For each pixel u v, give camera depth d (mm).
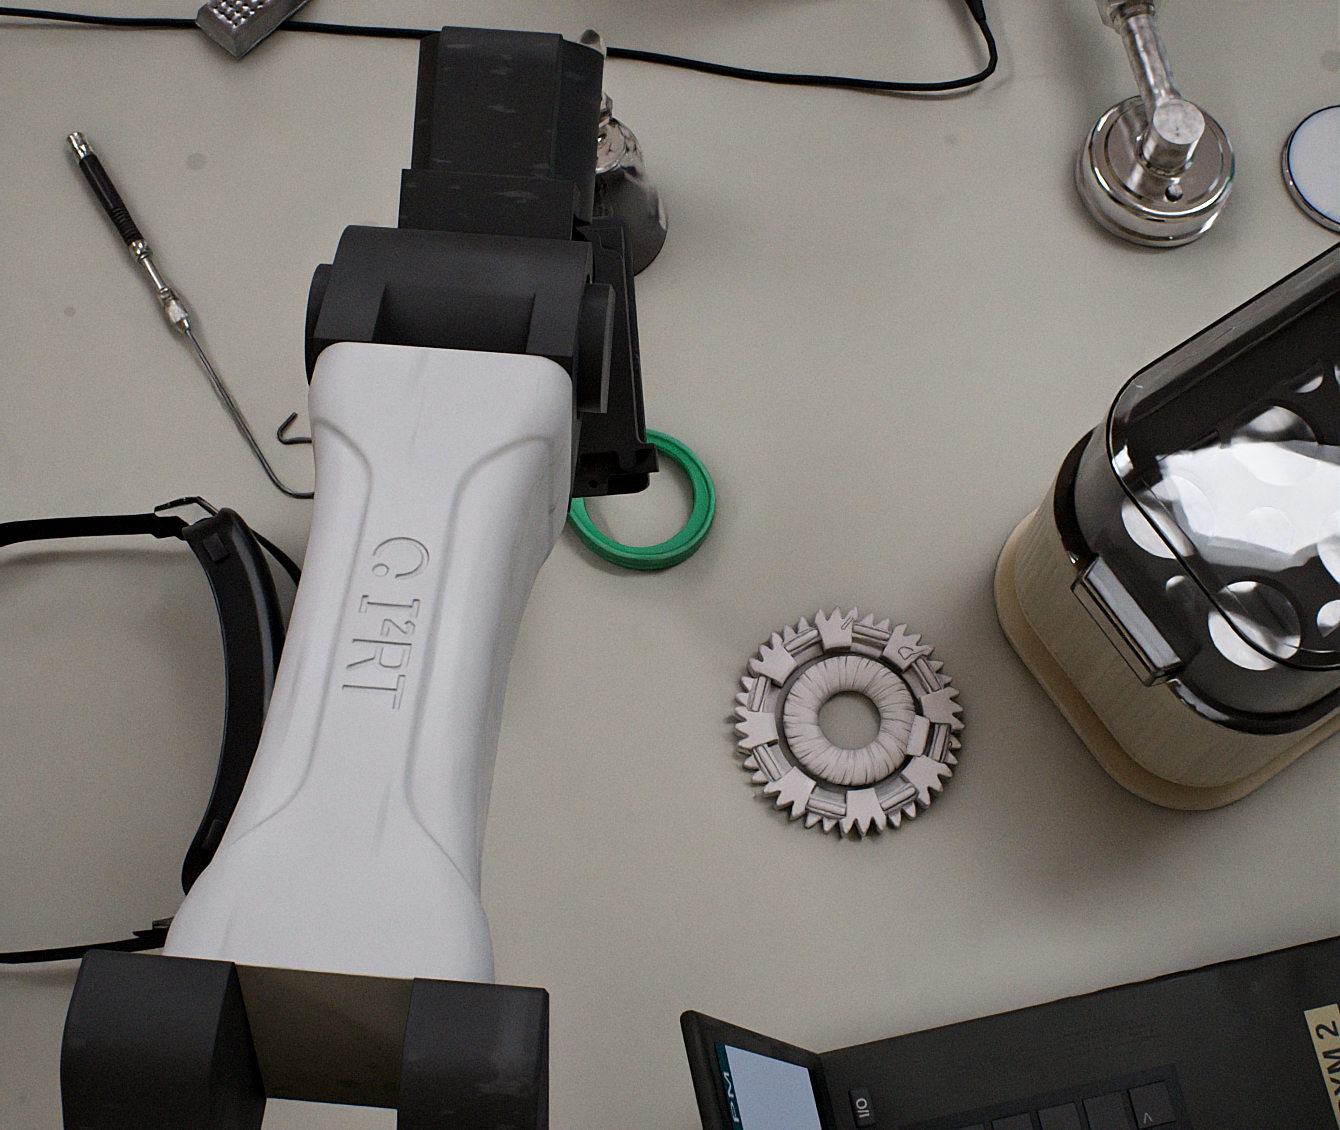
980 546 860
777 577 854
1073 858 815
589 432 697
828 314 897
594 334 526
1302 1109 766
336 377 491
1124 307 901
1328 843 818
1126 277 906
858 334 894
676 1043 787
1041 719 834
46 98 930
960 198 919
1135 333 897
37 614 843
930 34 949
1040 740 831
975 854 815
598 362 526
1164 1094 766
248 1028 398
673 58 938
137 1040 367
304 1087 417
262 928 386
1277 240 914
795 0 954
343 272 516
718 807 820
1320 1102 767
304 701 426
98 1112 369
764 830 817
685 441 875
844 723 833
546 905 805
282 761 415
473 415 484
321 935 386
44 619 842
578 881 808
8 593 846
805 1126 677
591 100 600
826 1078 768
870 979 797
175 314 882
